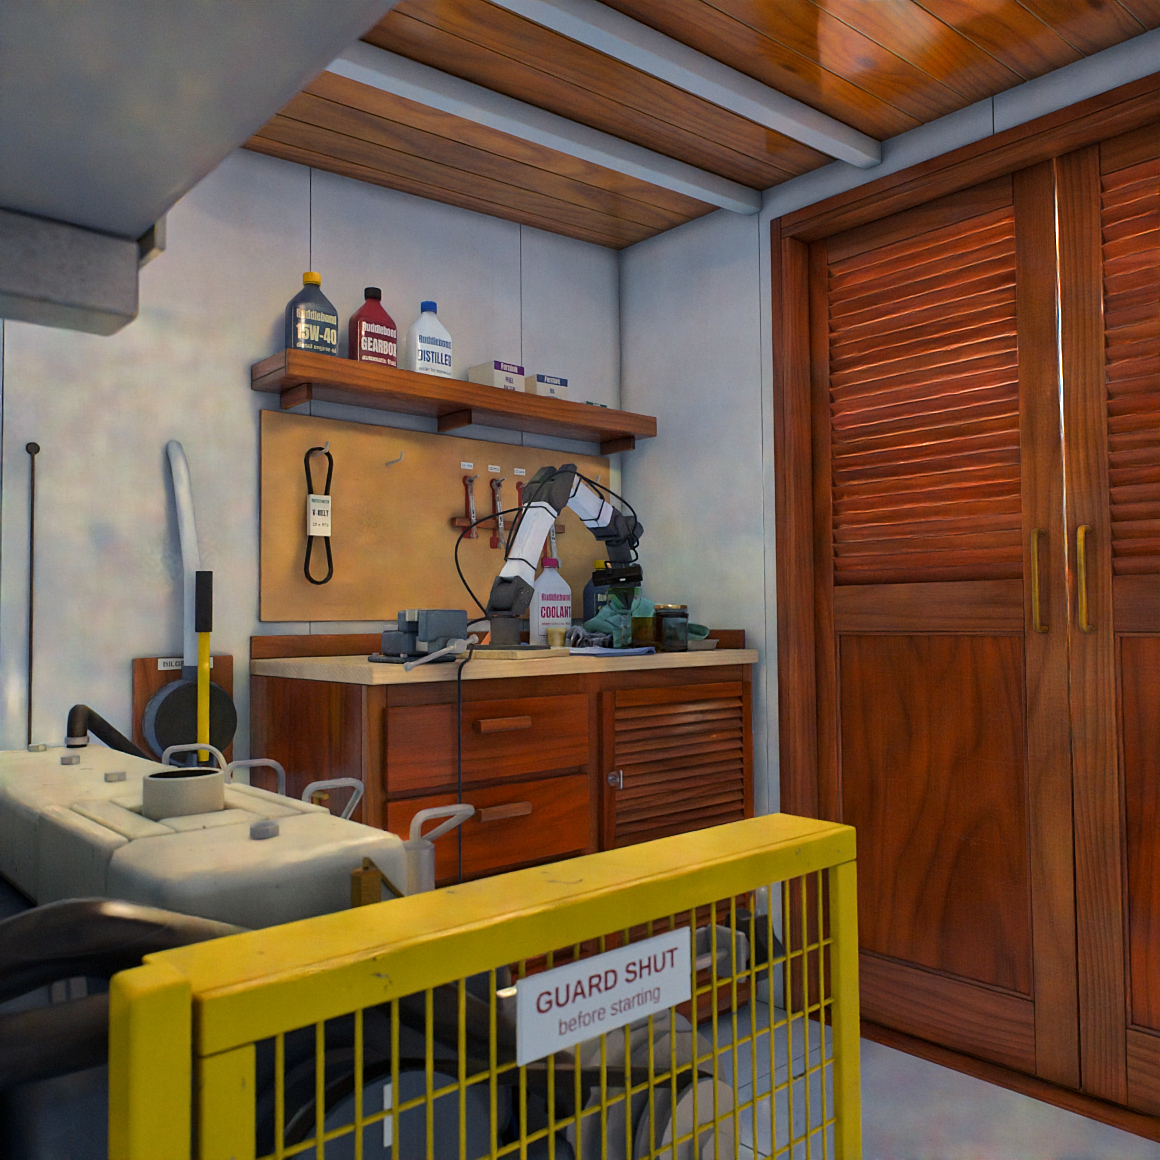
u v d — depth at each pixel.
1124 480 1.971
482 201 2.534
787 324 2.473
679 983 0.497
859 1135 0.603
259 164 2.201
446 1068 0.466
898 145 2.261
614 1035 0.597
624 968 0.472
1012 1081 2.063
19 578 1.854
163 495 2.036
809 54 1.894
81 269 0.356
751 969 0.546
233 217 2.157
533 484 2.241
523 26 1.755
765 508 2.527
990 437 2.166
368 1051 0.500
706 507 2.676
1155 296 1.934
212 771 0.654
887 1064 2.147
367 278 2.376
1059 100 1.991
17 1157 0.426
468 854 1.871
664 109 2.087
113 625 1.962
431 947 0.403
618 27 1.716
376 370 2.167
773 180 2.487
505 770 1.936
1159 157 1.922
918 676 2.294
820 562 2.490
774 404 2.499
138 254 0.371
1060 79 1.990
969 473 2.203
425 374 2.253
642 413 2.868
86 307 0.358
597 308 2.886
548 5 1.610
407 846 0.623
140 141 0.296
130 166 0.312
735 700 2.427
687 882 0.507
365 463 2.338
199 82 0.264
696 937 0.665
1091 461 2.005
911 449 2.309
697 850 0.553
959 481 2.231
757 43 1.847
